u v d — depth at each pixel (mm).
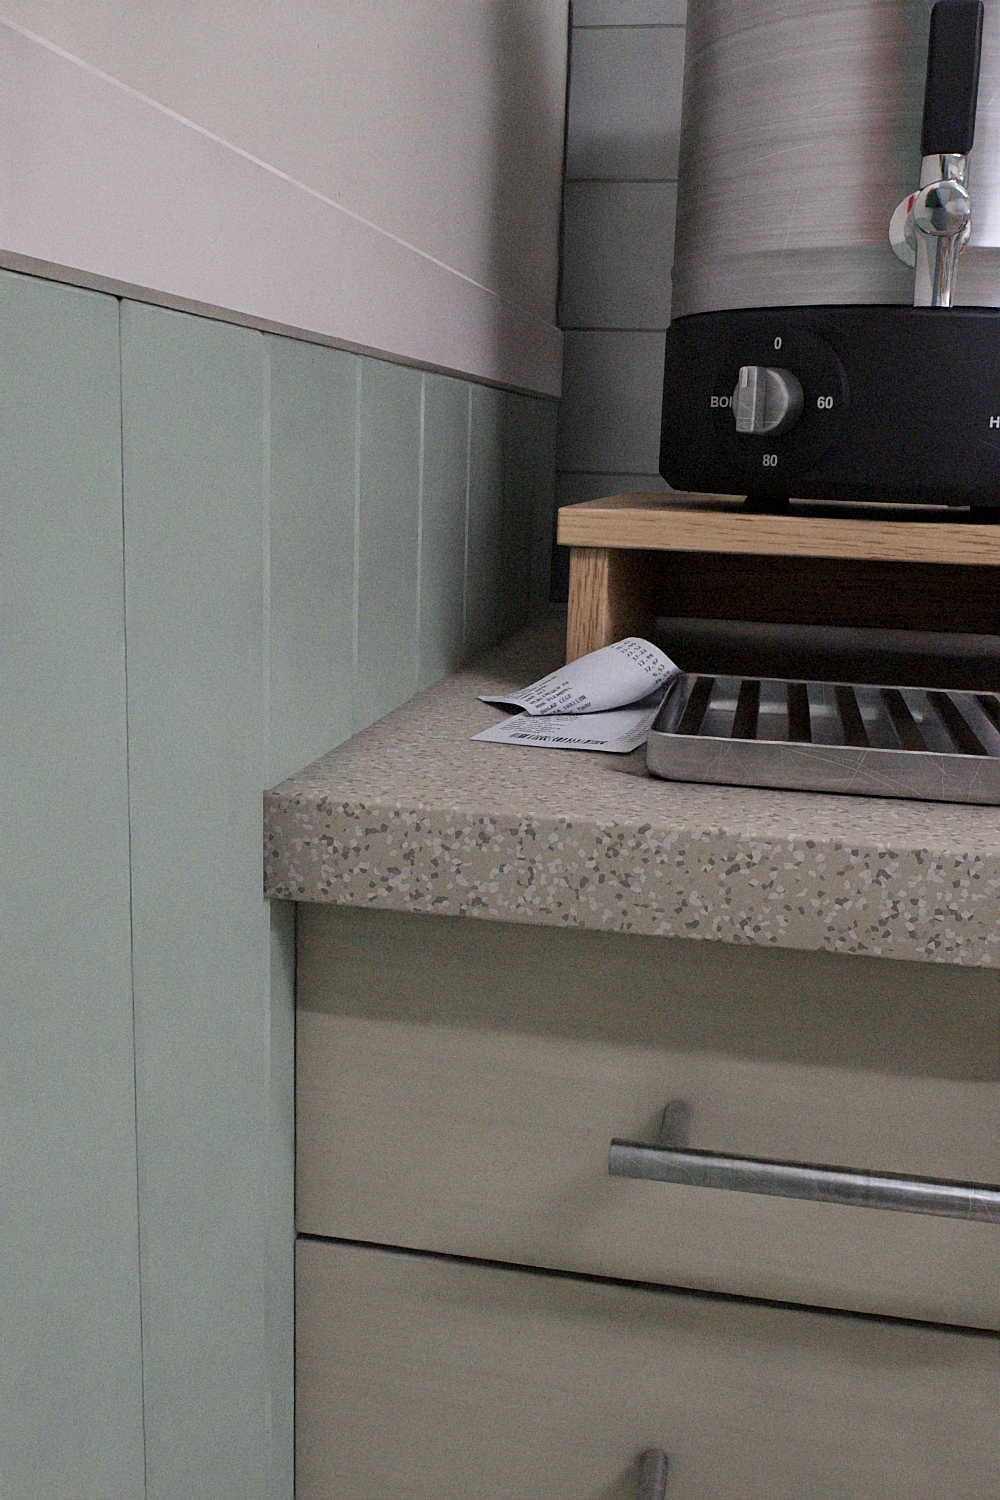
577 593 665
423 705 641
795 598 899
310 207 467
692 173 668
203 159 381
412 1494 550
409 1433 545
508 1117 510
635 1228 509
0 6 292
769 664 804
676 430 689
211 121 400
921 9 574
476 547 775
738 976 483
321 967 514
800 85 602
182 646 398
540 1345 526
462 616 753
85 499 336
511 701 630
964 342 595
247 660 448
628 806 471
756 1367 510
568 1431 531
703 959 484
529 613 958
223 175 395
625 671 628
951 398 599
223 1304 468
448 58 655
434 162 644
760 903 448
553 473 1015
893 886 438
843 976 475
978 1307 488
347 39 511
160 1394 420
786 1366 507
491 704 649
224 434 416
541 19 870
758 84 618
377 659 596
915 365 599
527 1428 534
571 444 1015
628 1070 497
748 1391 512
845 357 608
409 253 590
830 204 602
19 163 292
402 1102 518
